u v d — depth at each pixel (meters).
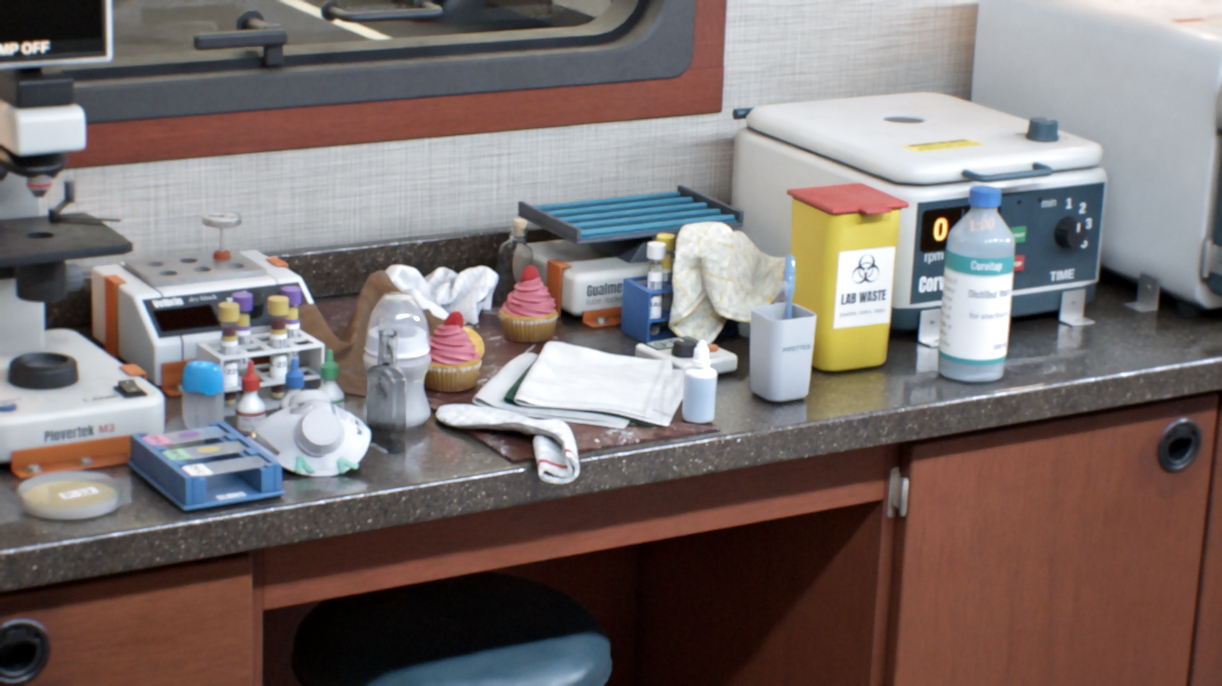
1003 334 2.837
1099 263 3.225
